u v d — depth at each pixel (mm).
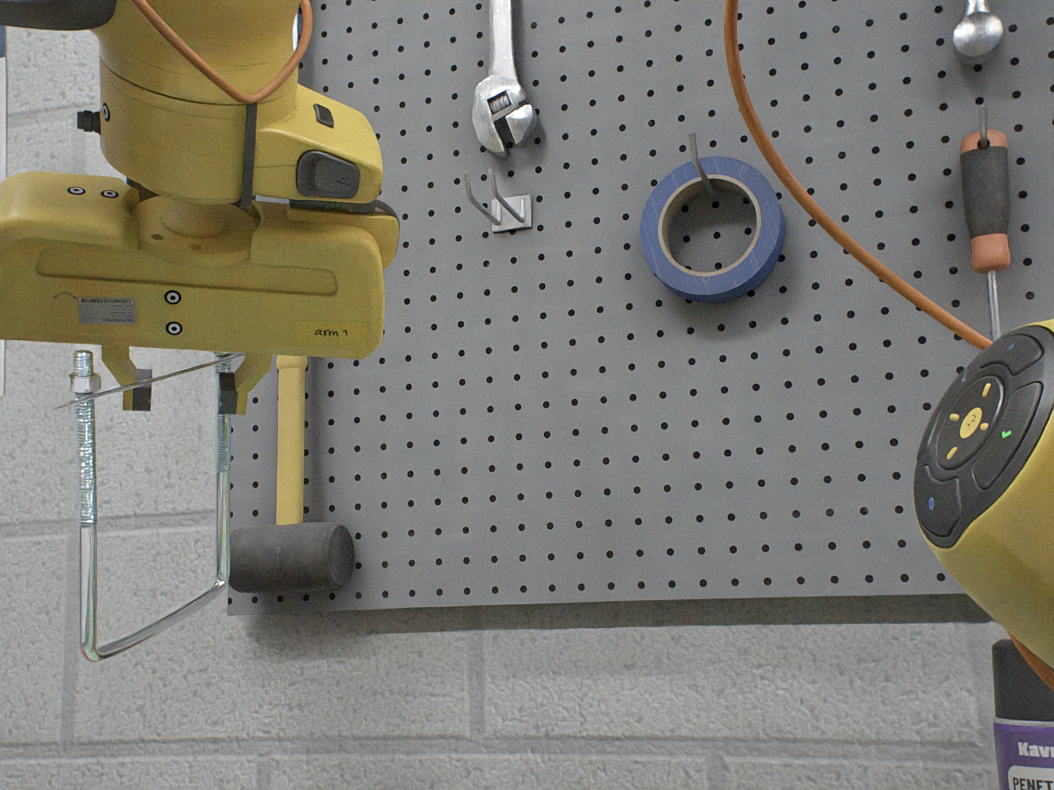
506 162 1146
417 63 1187
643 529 1065
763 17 1087
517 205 1135
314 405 1178
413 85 1185
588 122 1126
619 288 1098
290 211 669
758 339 1054
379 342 710
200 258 644
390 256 696
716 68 1095
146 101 589
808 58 1071
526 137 1121
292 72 616
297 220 673
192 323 679
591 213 1115
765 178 1033
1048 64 1011
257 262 666
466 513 1117
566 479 1092
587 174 1120
